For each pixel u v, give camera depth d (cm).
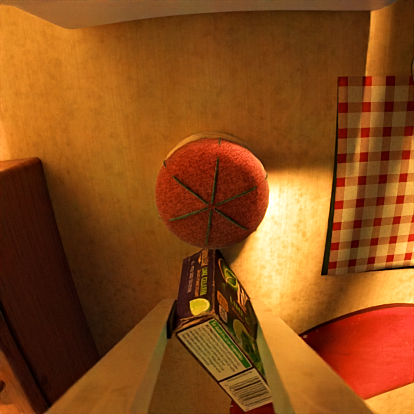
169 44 15.7
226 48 15.6
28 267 16.5
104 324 23.6
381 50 14.8
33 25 15.7
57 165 18.8
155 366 10.5
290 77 15.9
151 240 20.3
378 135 16.3
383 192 17.6
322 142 17.1
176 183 14.8
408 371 22.7
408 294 20.6
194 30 15.4
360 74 15.4
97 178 18.9
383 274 20.1
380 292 20.7
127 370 8.8
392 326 21.0
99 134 17.9
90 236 20.6
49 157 18.6
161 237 20.1
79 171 18.8
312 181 18.0
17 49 16.2
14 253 15.4
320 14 14.4
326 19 14.5
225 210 14.9
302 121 16.7
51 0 10.0
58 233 20.4
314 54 15.3
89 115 17.5
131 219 19.8
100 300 22.7
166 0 11.4
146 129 17.6
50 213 19.5
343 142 16.6
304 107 16.4
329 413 6.4
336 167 17.4
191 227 15.5
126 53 16.0
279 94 16.3
